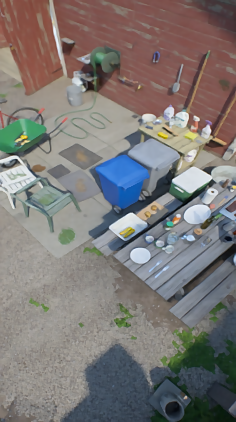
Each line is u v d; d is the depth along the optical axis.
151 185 3.679
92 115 5.102
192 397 2.496
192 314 2.555
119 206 3.605
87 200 3.882
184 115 3.514
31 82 5.367
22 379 2.589
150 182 3.575
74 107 5.268
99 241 3.031
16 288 3.122
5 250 3.415
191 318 2.533
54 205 3.065
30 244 3.464
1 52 6.666
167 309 2.972
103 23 4.125
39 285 3.142
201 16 3.032
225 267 2.839
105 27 4.154
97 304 3.007
